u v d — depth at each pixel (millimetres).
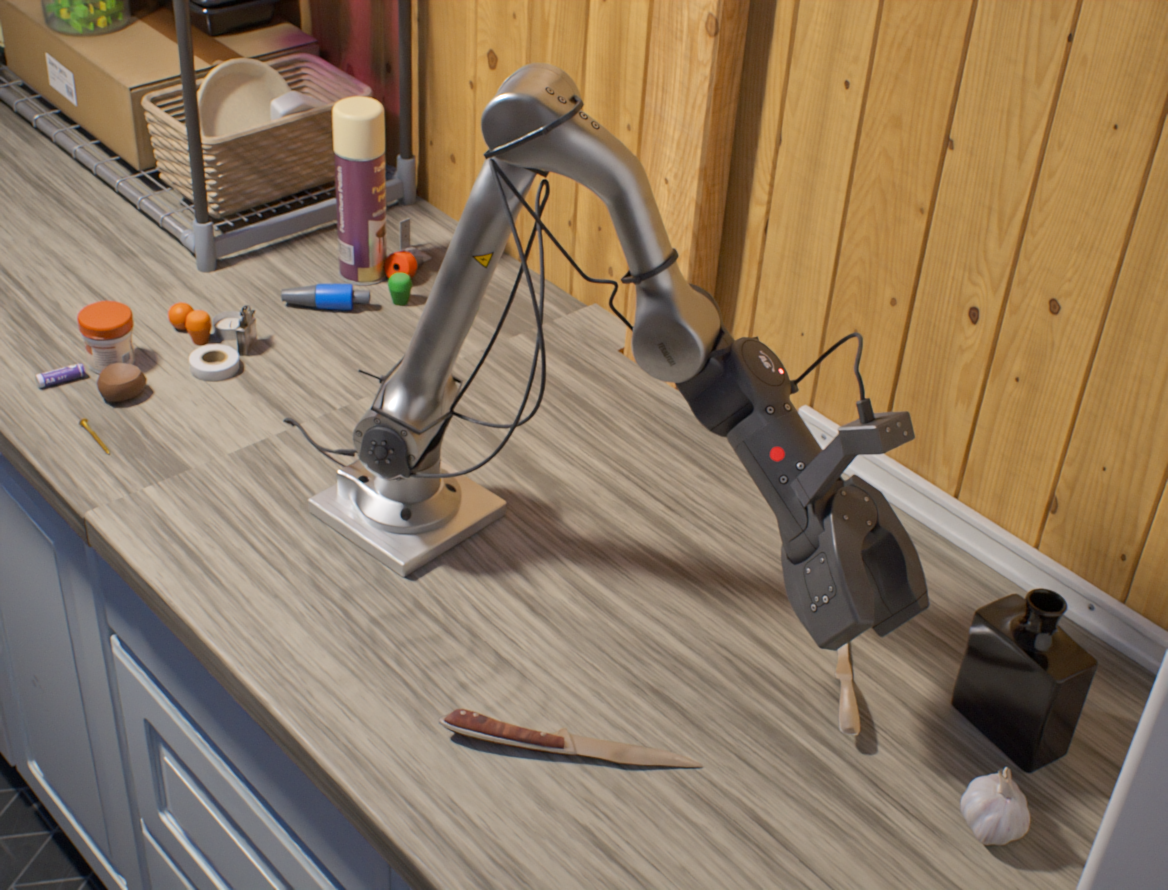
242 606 1475
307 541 1554
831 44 1513
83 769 2032
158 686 1690
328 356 1832
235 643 1435
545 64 1309
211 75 2022
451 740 1358
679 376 1366
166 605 1481
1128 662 1487
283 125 1969
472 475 1653
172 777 1749
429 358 1450
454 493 1578
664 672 1439
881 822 1315
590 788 1325
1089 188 1356
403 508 1546
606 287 1917
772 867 1271
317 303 1896
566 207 1919
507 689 1410
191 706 1607
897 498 1648
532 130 1268
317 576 1514
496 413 1744
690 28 1580
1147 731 705
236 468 1639
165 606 1484
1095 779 1367
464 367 1812
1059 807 1339
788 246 1656
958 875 1276
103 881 2169
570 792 1320
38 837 2369
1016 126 1389
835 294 1630
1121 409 1414
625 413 1759
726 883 1255
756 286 1717
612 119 1795
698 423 1752
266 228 1995
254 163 1976
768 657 1463
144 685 1704
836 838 1298
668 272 1338
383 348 1852
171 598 1477
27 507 1804
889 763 1367
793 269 1663
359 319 1899
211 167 1938
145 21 2178
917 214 1509
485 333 1891
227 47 2125
